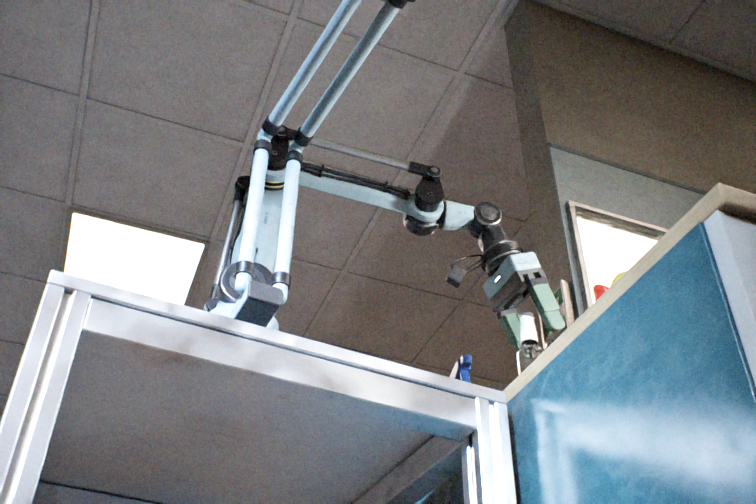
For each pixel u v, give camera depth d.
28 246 3.625
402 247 3.596
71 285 0.750
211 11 2.664
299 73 1.003
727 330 0.632
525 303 3.912
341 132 3.070
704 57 2.773
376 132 3.068
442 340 4.174
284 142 1.283
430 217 1.270
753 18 2.657
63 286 0.747
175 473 1.062
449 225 1.291
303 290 3.854
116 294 0.766
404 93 2.920
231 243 1.258
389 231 3.512
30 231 3.545
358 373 0.842
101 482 1.088
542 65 2.397
